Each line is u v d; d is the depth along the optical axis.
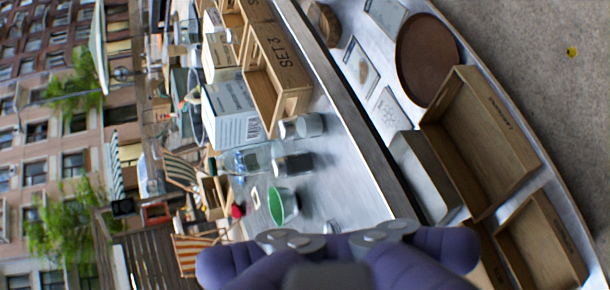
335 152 0.606
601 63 0.758
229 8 0.886
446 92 1.043
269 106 0.744
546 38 0.944
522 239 0.899
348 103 0.596
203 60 0.994
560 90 0.934
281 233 0.149
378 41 1.411
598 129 0.810
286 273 0.113
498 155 0.962
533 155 0.824
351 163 0.566
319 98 0.625
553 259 0.789
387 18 1.321
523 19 1.014
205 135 1.157
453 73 0.972
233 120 0.826
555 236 0.728
